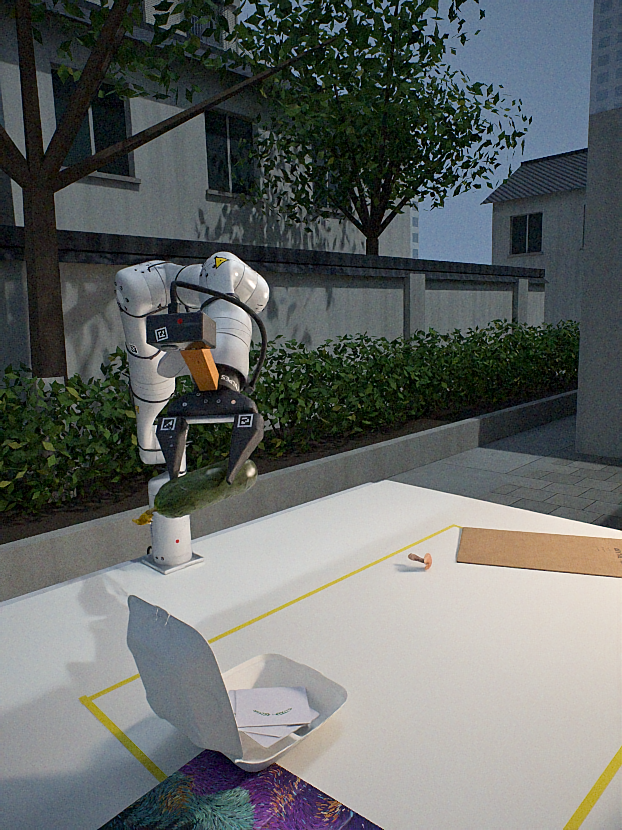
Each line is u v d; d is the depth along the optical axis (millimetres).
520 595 1226
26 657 1055
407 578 1322
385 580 1315
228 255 844
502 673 963
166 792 740
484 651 1027
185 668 662
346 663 1005
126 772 776
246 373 787
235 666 934
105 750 818
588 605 1175
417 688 931
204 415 757
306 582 1318
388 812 700
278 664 956
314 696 893
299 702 869
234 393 751
